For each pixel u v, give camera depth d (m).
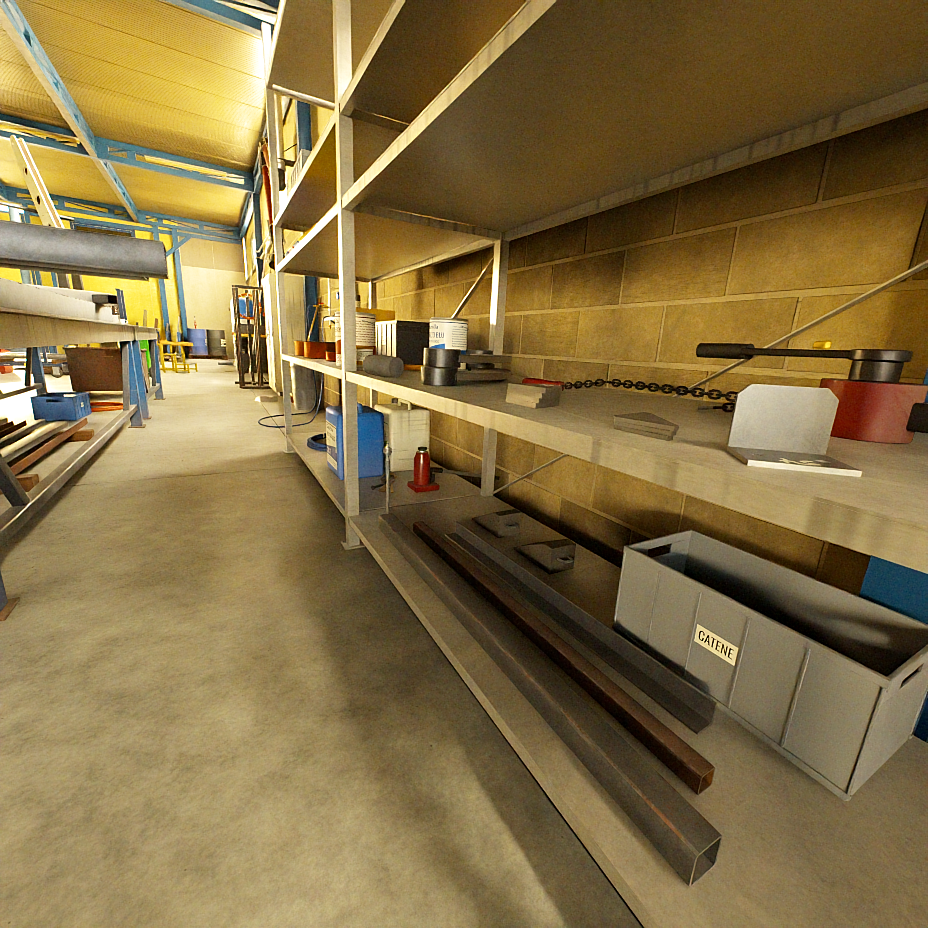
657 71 0.751
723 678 0.877
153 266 1.363
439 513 1.869
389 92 1.359
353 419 1.707
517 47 0.663
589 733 0.750
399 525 1.574
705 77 0.761
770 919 0.560
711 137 0.965
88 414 4.376
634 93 0.817
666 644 0.988
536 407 0.834
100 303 3.013
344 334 1.614
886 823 0.685
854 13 0.607
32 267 1.345
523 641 0.981
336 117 1.464
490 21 1.044
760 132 0.934
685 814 0.624
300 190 2.199
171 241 15.209
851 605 0.889
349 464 1.742
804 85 0.769
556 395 0.866
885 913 0.572
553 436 0.649
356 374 1.519
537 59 0.735
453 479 2.359
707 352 0.878
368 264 2.729
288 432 3.287
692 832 0.601
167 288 15.464
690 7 0.611
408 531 1.527
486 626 1.025
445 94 0.838
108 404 4.985
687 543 1.187
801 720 0.760
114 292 14.802
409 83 1.307
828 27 0.635
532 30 0.627
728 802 0.706
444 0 0.988
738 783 0.739
